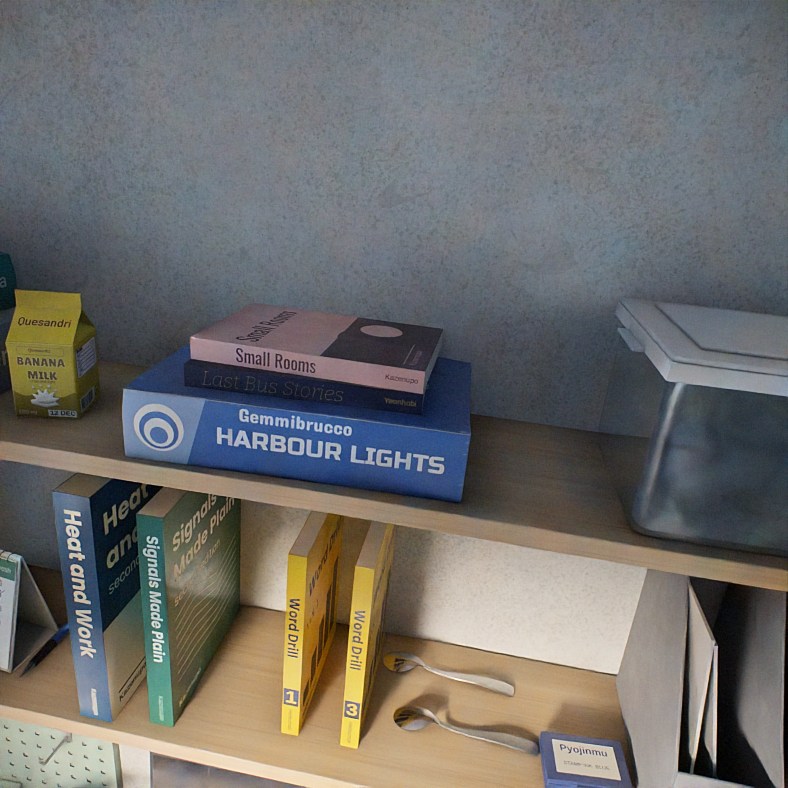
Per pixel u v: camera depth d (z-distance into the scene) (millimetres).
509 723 668
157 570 560
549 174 570
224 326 535
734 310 568
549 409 647
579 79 540
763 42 510
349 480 491
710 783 524
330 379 491
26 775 968
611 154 556
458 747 636
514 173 574
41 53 604
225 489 498
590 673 743
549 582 718
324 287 640
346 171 597
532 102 552
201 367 494
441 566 734
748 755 573
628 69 532
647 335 474
